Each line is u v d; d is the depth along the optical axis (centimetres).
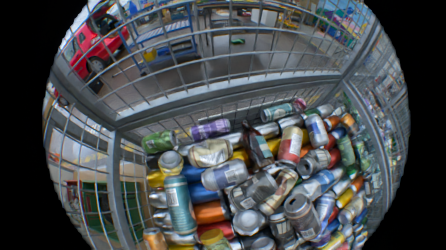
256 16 233.6
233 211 25.2
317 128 30.2
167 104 23.3
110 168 18.1
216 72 127.1
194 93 23.8
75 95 9.3
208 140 31.3
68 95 7.7
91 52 99.9
